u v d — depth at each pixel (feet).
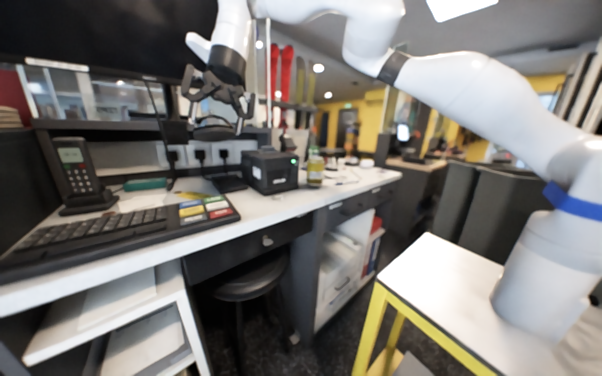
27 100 1.205
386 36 0.891
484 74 0.730
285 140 2.491
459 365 2.437
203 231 1.089
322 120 26.320
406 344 2.706
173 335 1.384
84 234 0.870
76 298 0.968
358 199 2.335
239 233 1.208
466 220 3.751
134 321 1.454
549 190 0.808
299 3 0.968
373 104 17.767
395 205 5.769
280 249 2.108
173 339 1.356
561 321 0.778
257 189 1.777
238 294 1.543
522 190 2.804
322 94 21.033
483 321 0.917
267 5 1.065
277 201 1.615
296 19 1.062
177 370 1.212
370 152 17.668
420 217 6.197
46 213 1.119
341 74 13.411
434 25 7.487
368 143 18.971
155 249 0.902
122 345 1.276
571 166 0.705
